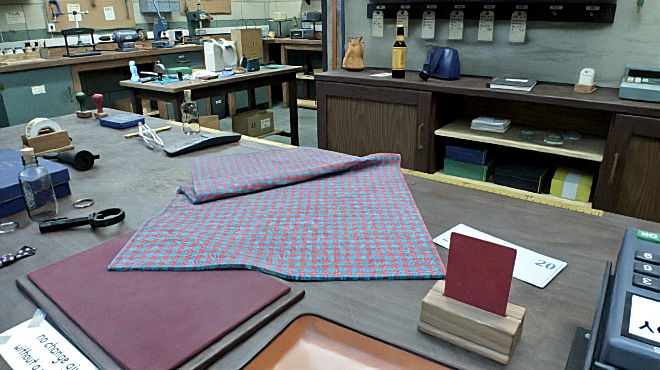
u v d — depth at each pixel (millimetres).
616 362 231
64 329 375
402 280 455
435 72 1949
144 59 4191
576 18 1739
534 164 1885
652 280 276
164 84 2852
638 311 250
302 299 427
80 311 388
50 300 411
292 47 5445
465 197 656
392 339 373
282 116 5330
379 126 2031
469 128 1935
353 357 347
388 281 454
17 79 3318
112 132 1049
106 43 4377
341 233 544
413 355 326
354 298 428
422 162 1949
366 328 386
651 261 299
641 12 1616
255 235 541
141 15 4640
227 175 742
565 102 1531
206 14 5318
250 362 320
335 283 452
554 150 1632
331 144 2232
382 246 514
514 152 2077
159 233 520
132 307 395
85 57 3683
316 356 350
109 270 452
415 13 2135
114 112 1270
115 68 4538
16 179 622
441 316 368
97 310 390
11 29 3672
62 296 409
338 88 2090
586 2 1716
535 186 1766
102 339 354
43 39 3876
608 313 287
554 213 600
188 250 482
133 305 398
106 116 1180
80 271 451
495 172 1851
